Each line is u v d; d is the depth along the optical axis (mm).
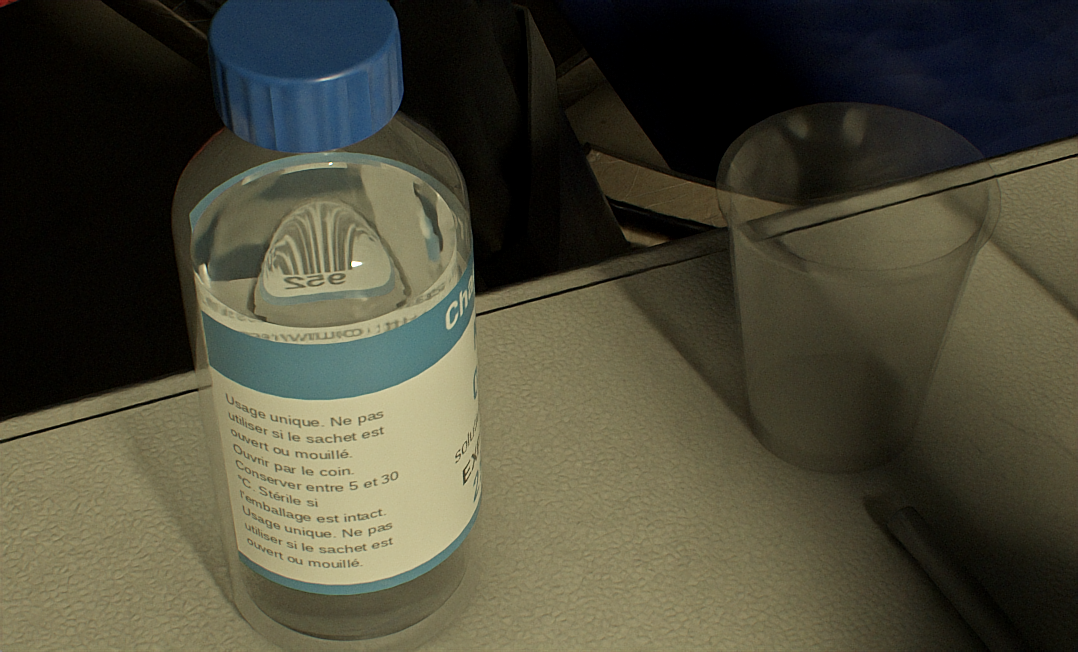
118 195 1726
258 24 356
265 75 345
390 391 380
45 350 1589
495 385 491
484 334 503
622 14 1227
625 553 452
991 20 1254
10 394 1555
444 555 419
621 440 477
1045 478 467
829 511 460
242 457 395
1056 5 1274
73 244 1680
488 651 433
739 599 442
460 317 386
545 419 482
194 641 435
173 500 465
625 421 481
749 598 442
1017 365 494
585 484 467
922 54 1219
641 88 1158
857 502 462
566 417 483
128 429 481
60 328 1607
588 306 511
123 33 1896
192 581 447
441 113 696
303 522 400
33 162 1759
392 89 359
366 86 350
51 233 1691
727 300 512
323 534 401
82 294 1636
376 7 360
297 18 357
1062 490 464
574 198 830
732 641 434
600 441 477
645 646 433
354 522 400
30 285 1644
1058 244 526
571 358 497
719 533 456
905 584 445
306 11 359
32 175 1746
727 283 516
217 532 458
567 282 520
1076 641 433
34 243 1682
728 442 476
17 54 1873
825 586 445
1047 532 455
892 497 463
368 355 372
